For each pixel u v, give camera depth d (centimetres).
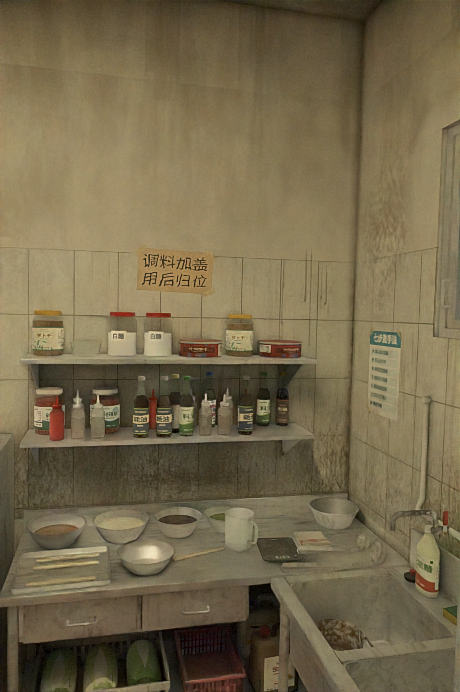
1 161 239.0
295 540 245.0
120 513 255.6
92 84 245.0
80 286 249.6
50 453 251.5
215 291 263.2
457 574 192.6
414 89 225.6
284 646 206.9
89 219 248.5
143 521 250.2
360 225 272.5
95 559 221.5
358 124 273.3
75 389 252.1
